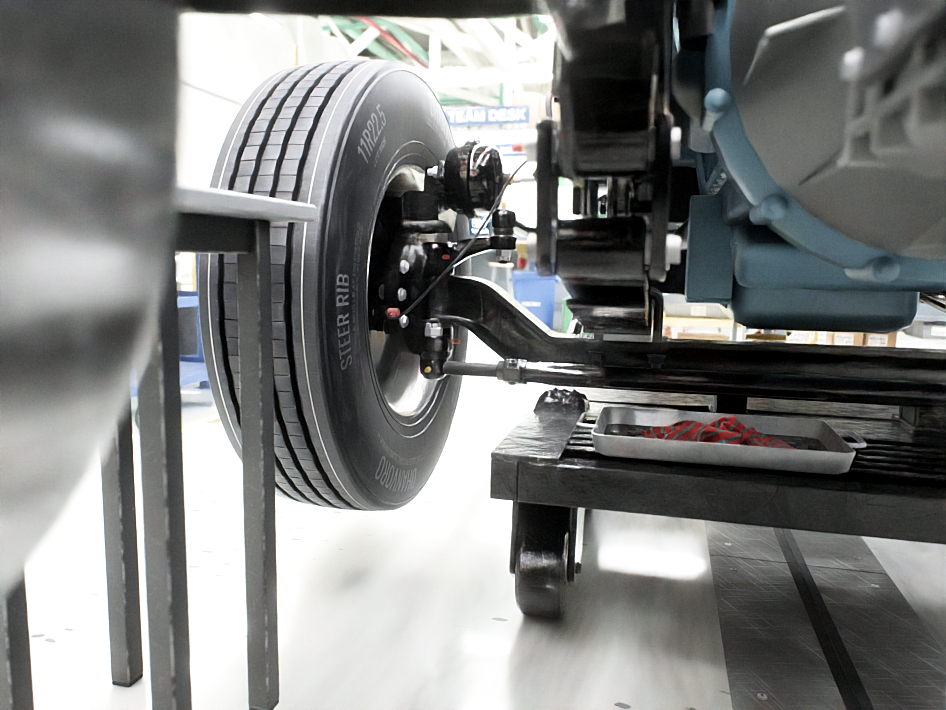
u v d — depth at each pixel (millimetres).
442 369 1508
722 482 1173
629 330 1146
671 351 1595
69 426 248
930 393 1271
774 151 852
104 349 245
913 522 1106
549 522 1440
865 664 1310
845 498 1127
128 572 1197
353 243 1337
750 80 829
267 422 1101
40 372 222
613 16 506
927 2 384
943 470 1205
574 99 736
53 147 201
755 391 1348
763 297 1655
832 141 751
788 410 1658
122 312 247
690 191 2476
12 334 207
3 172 187
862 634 1416
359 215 1355
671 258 807
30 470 242
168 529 888
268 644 1135
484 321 1698
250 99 1421
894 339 3934
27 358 215
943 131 435
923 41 422
